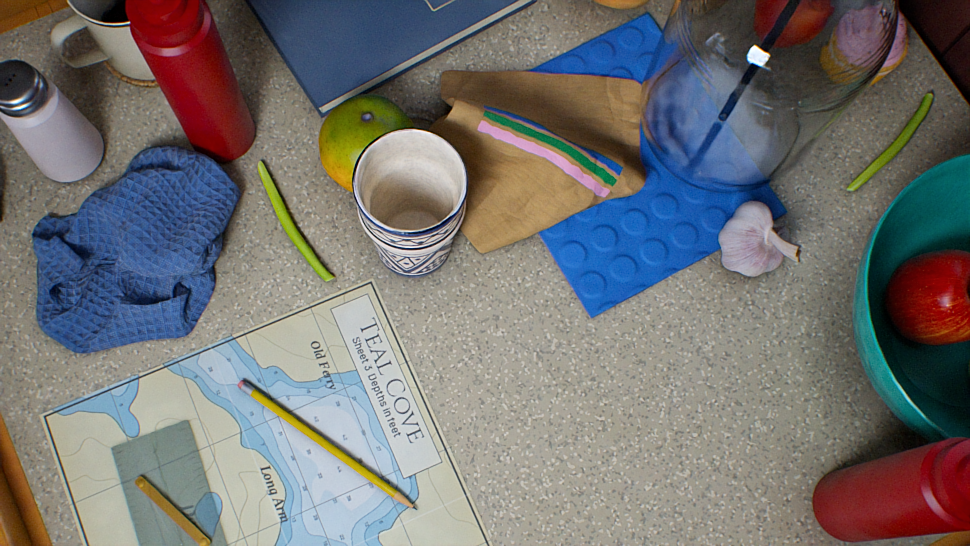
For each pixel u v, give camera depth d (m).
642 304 0.697
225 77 0.630
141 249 0.655
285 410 0.666
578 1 0.766
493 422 0.671
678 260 0.703
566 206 0.682
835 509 0.619
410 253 0.622
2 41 0.748
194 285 0.687
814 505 0.652
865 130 0.738
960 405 0.674
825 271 0.706
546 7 0.764
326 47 0.731
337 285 0.697
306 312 0.691
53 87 0.645
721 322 0.694
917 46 0.760
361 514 0.652
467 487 0.658
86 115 0.732
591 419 0.673
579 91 0.734
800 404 0.678
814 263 0.708
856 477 0.595
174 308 0.674
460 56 0.751
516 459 0.664
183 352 0.682
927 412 0.660
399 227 0.703
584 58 0.748
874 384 0.629
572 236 0.707
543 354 0.685
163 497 0.648
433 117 0.736
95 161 0.709
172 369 0.678
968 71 0.758
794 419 0.675
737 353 0.688
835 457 0.668
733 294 0.700
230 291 0.695
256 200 0.715
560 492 0.659
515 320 0.692
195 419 0.668
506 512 0.654
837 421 0.675
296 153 0.726
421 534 0.649
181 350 0.682
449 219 0.590
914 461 0.524
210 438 0.665
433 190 0.666
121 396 0.672
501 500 0.656
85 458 0.659
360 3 0.742
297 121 0.733
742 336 0.691
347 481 0.658
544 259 0.705
